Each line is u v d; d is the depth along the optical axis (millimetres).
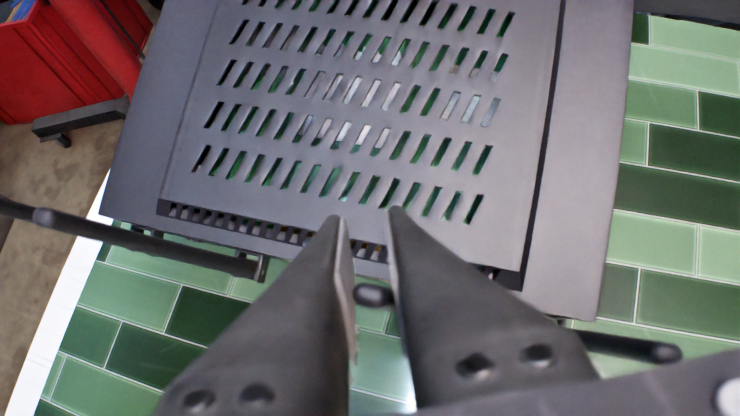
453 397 64
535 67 241
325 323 90
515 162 235
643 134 364
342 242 122
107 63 1235
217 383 71
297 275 104
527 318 76
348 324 110
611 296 322
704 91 370
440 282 91
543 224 236
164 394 73
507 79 242
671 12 403
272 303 93
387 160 243
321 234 125
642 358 109
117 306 381
